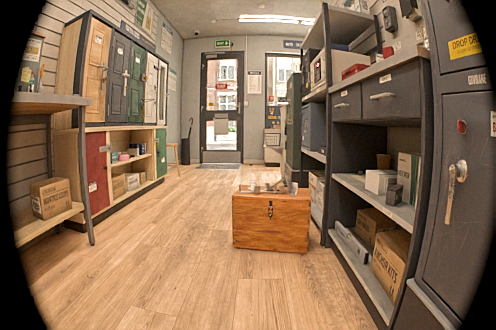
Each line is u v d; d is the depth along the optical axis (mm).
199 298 988
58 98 871
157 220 1891
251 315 897
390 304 679
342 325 785
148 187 2773
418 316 428
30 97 627
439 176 441
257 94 4989
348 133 1393
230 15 3846
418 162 689
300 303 963
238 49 4885
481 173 274
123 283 986
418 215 527
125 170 2681
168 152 4356
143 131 2801
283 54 4967
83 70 1293
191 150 5132
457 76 338
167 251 1397
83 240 1309
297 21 3976
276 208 1433
